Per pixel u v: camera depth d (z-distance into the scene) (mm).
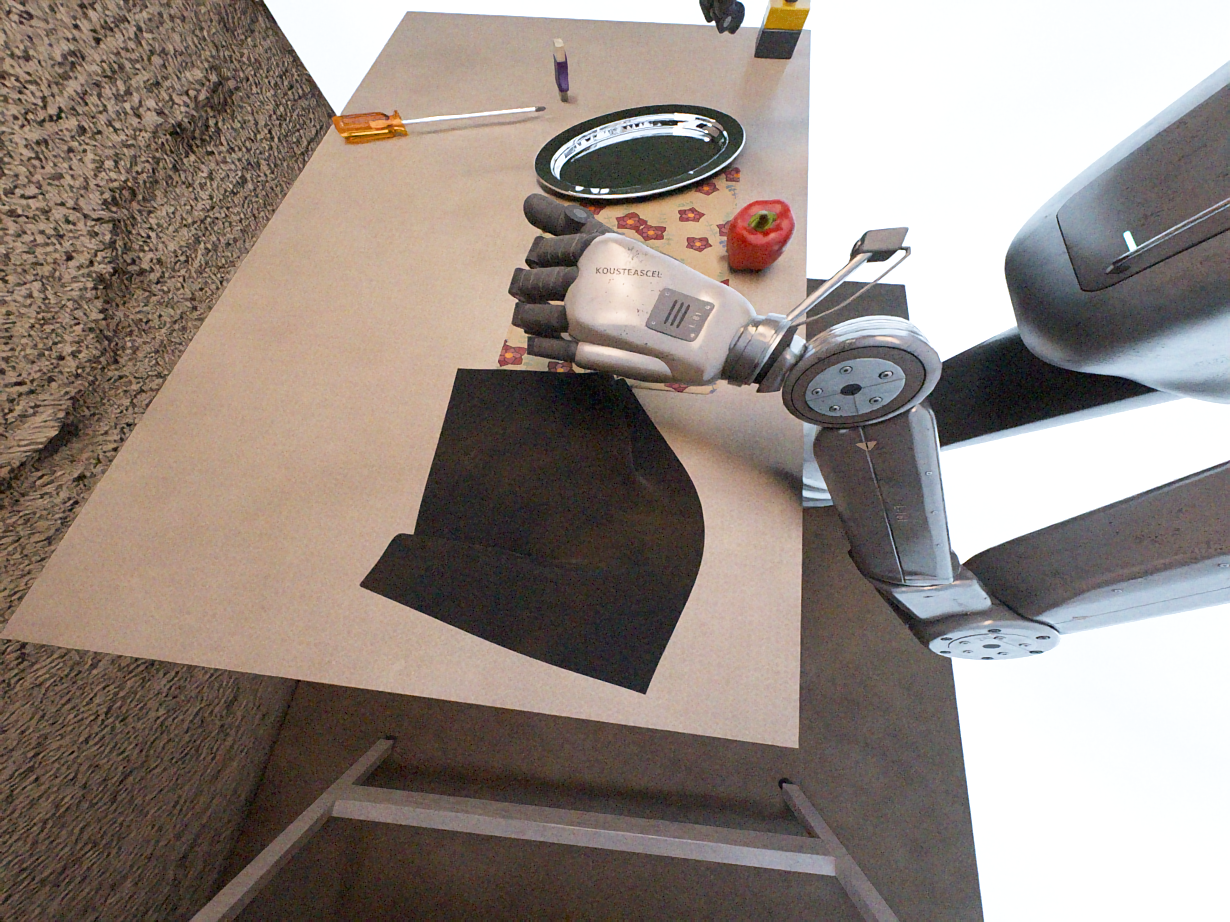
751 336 203
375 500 333
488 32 571
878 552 288
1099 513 278
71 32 438
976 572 341
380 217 447
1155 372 343
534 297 242
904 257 201
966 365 623
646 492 312
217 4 568
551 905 819
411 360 380
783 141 482
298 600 306
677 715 277
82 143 460
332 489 337
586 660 288
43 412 461
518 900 823
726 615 299
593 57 547
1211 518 230
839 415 202
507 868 841
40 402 459
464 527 323
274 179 701
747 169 466
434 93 524
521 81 530
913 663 964
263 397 368
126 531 326
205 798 757
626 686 282
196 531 326
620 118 476
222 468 345
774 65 536
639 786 887
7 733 480
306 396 368
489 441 349
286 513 330
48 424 465
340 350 385
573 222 215
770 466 339
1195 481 244
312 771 904
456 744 919
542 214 216
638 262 197
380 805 705
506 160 477
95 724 566
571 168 466
